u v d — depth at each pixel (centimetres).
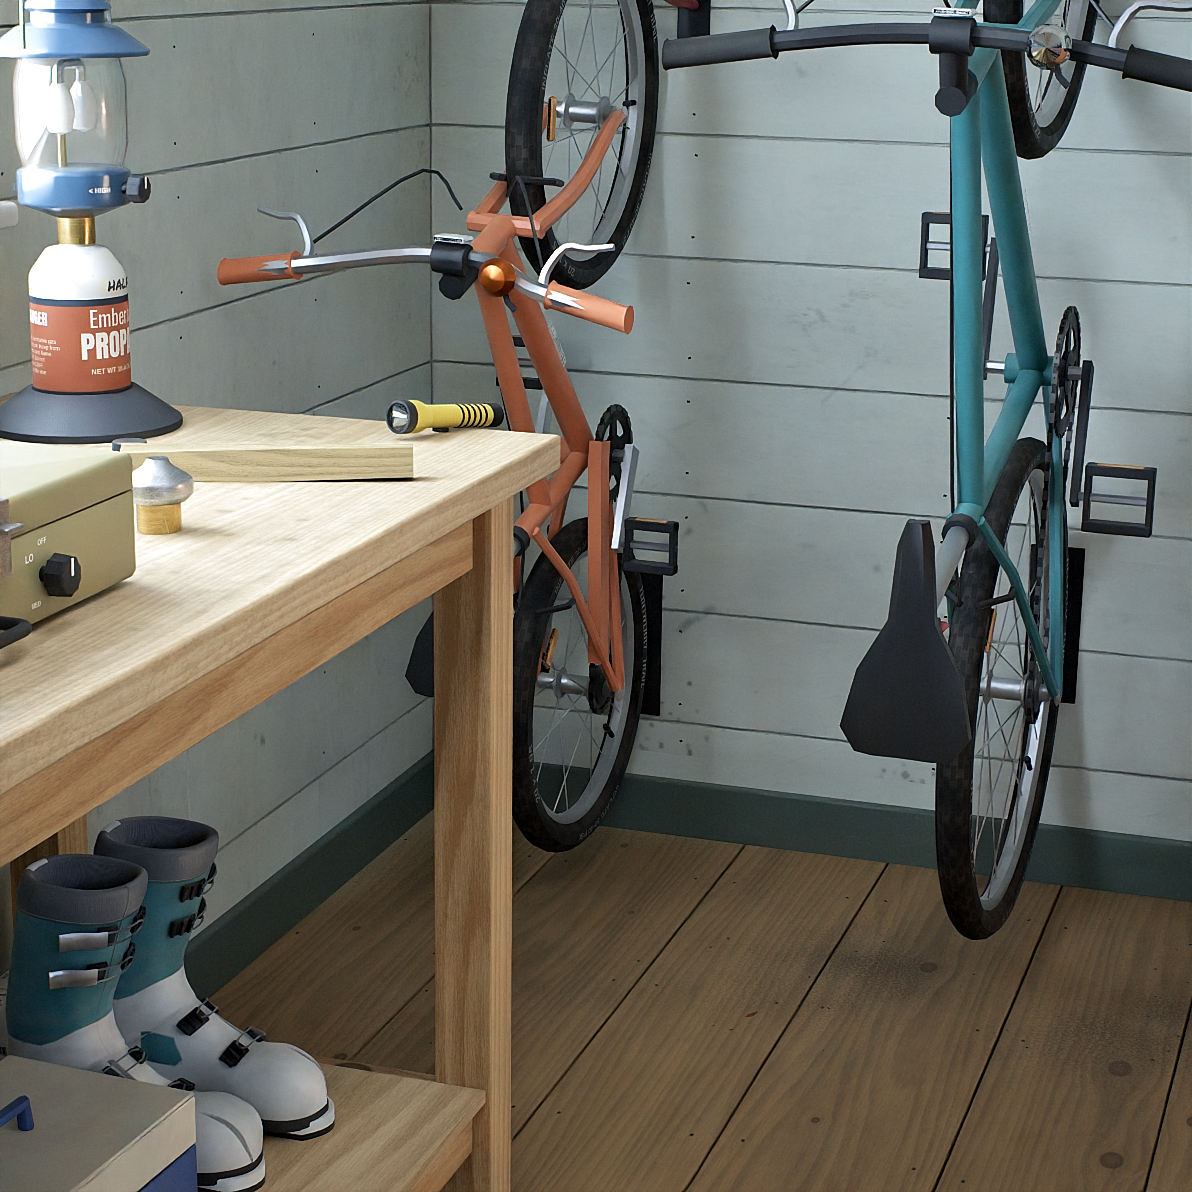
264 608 191.2
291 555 203.8
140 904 242.5
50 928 239.4
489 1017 262.7
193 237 314.3
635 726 390.7
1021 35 263.8
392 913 365.7
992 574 311.7
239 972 344.1
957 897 320.6
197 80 311.4
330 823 373.4
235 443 247.5
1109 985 344.1
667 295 378.9
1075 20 338.9
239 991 338.2
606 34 372.0
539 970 346.3
